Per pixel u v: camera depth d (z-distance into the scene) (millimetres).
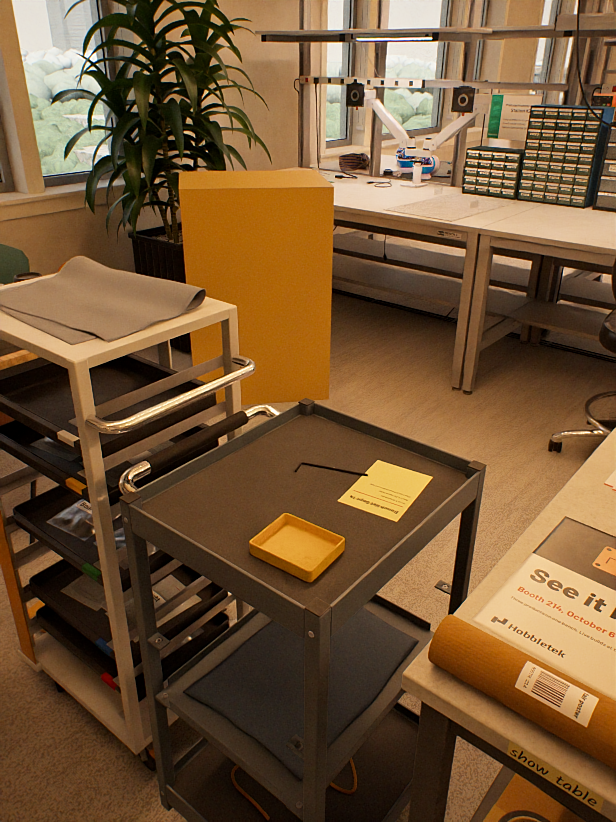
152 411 1162
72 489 1340
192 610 1642
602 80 6904
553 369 3708
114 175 3467
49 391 1506
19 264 2635
